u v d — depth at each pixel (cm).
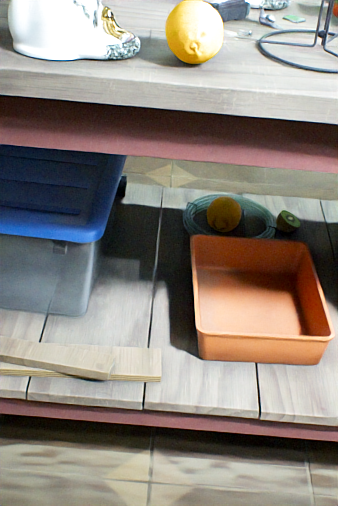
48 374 126.8
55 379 126.9
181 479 136.7
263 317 144.7
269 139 99.3
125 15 111.2
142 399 124.8
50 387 125.3
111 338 136.7
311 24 114.6
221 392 127.4
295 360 133.4
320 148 99.8
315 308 141.3
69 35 92.6
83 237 127.2
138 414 127.9
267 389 128.9
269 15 110.9
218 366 132.7
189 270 156.3
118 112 98.1
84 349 131.4
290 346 131.0
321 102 91.2
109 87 91.2
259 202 182.1
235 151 100.5
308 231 172.7
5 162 146.2
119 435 144.2
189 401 125.1
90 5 92.7
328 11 101.3
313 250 166.2
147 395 125.5
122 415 128.2
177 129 99.1
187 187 227.0
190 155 101.0
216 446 143.8
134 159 239.6
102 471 136.8
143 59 96.5
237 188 228.9
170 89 91.0
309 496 136.0
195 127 98.8
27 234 127.7
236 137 99.4
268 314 145.6
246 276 155.5
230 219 165.5
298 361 133.5
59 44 92.8
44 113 98.5
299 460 142.5
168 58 97.5
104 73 91.4
